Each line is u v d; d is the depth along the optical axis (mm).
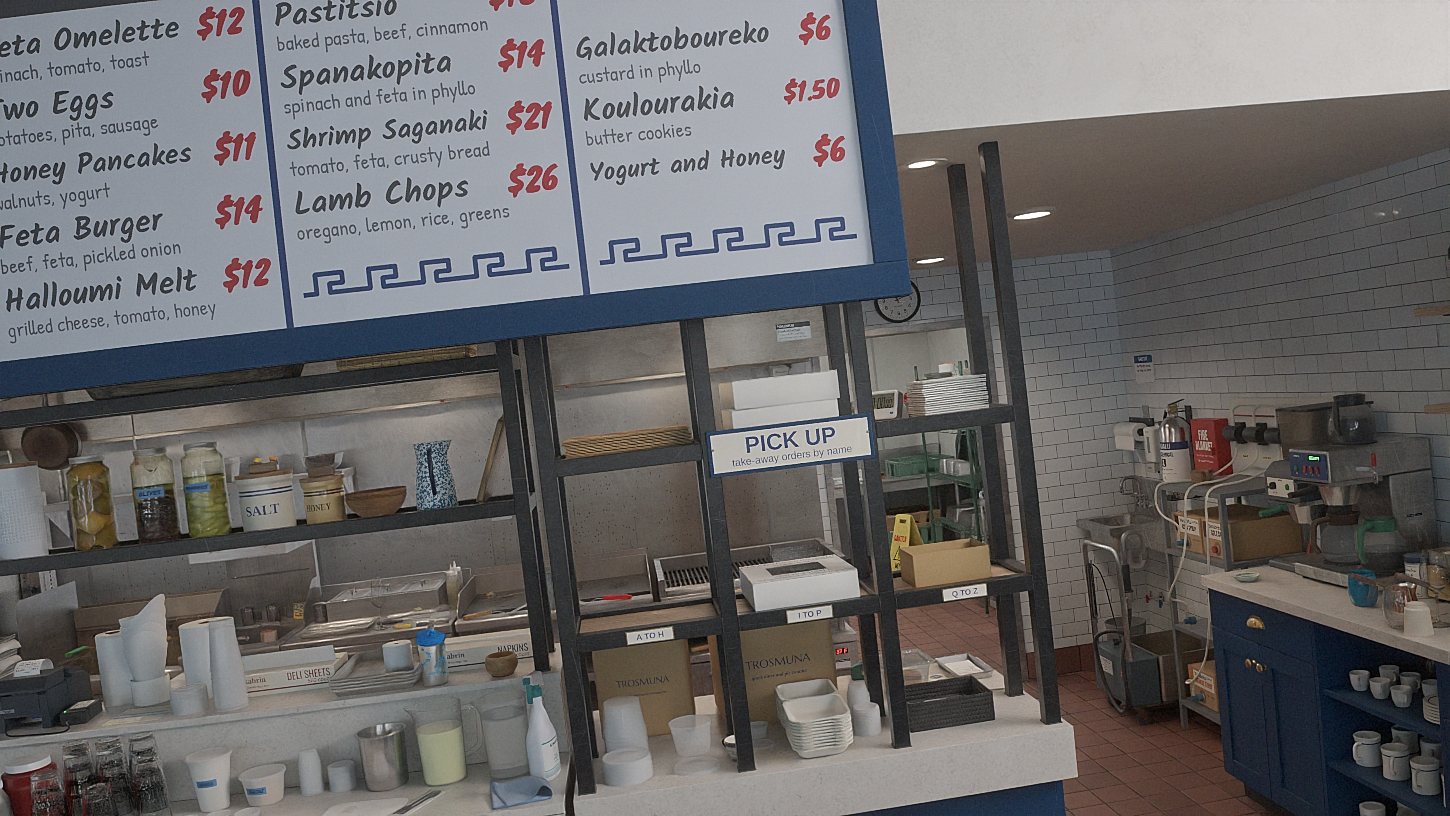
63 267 2220
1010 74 2480
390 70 2279
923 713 2743
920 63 2461
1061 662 6138
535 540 3140
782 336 4715
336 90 2270
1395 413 3967
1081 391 6141
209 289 2248
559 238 2313
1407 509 3752
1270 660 3803
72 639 5439
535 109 2307
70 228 2221
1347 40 2556
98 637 3041
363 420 5790
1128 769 4636
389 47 2279
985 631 7323
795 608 2617
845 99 2366
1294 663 3657
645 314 2318
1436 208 3636
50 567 2809
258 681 2994
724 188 2343
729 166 2344
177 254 2242
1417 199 3721
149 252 2236
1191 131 2803
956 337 9153
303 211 2265
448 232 2292
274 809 2690
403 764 2778
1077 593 6143
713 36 2340
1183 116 2597
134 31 2231
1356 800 3545
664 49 2331
